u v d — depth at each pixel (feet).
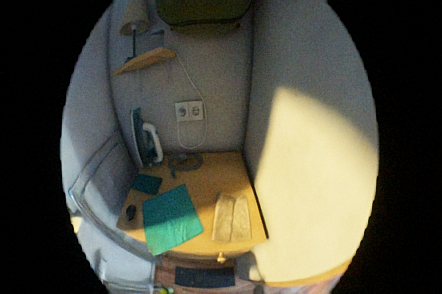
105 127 1.048
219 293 1.554
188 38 1.018
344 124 0.206
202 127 1.713
